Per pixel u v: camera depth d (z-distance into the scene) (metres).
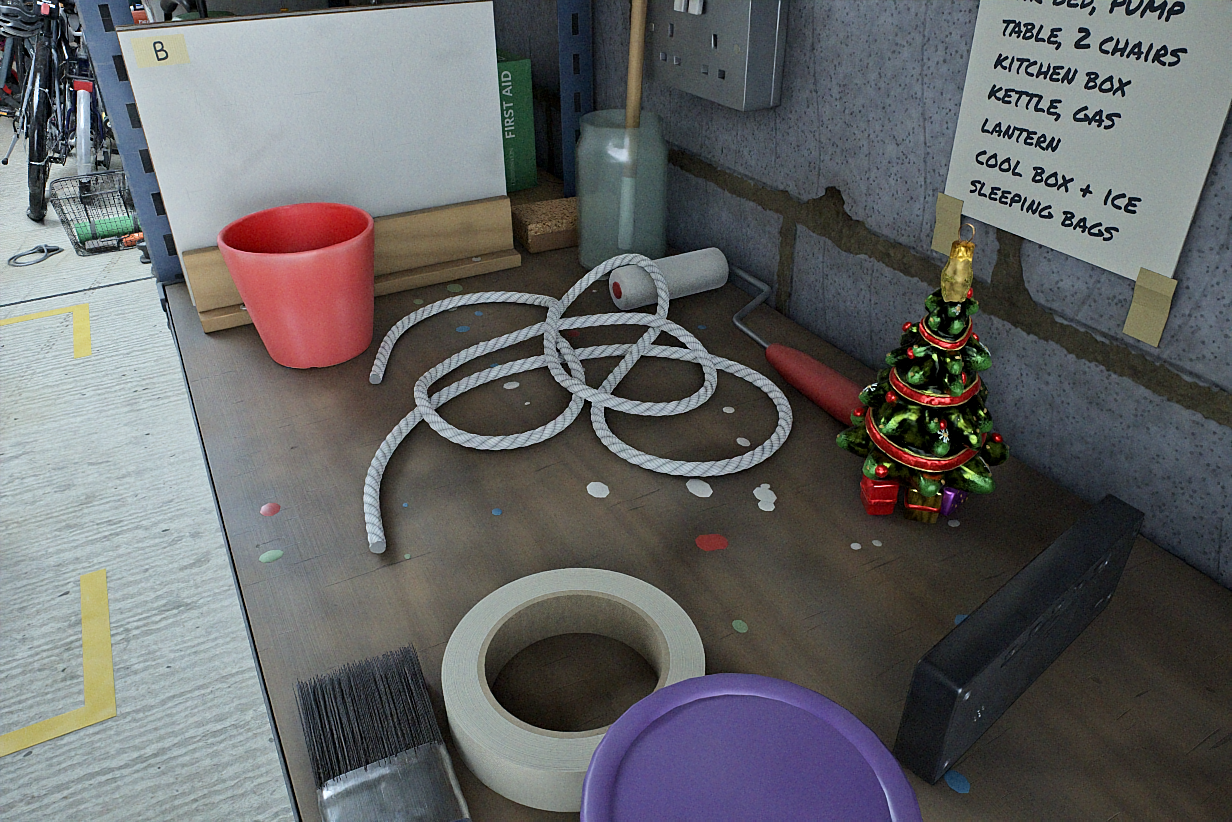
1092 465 0.502
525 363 0.629
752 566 0.456
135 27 0.620
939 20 0.515
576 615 0.411
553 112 1.017
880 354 0.636
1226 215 0.402
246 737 1.426
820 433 0.562
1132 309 0.455
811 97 0.629
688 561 0.460
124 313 2.808
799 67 0.632
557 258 0.817
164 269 0.784
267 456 0.544
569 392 0.608
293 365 0.636
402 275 0.755
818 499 0.504
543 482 0.520
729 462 0.521
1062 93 0.456
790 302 0.715
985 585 0.442
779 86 0.651
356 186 0.724
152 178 0.745
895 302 0.609
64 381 2.434
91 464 2.089
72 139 3.677
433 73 0.712
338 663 0.402
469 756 0.347
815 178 0.648
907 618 0.423
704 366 0.619
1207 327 0.424
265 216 0.651
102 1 0.670
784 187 0.683
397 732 0.351
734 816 0.252
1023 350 0.524
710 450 0.547
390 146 0.723
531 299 0.722
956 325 0.435
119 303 2.875
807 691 0.287
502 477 0.524
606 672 0.397
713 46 0.659
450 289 0.757
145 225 0.759
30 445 2.160
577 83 0.895
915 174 0.563
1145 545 0.467
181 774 1.366
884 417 0.459
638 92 0.746
